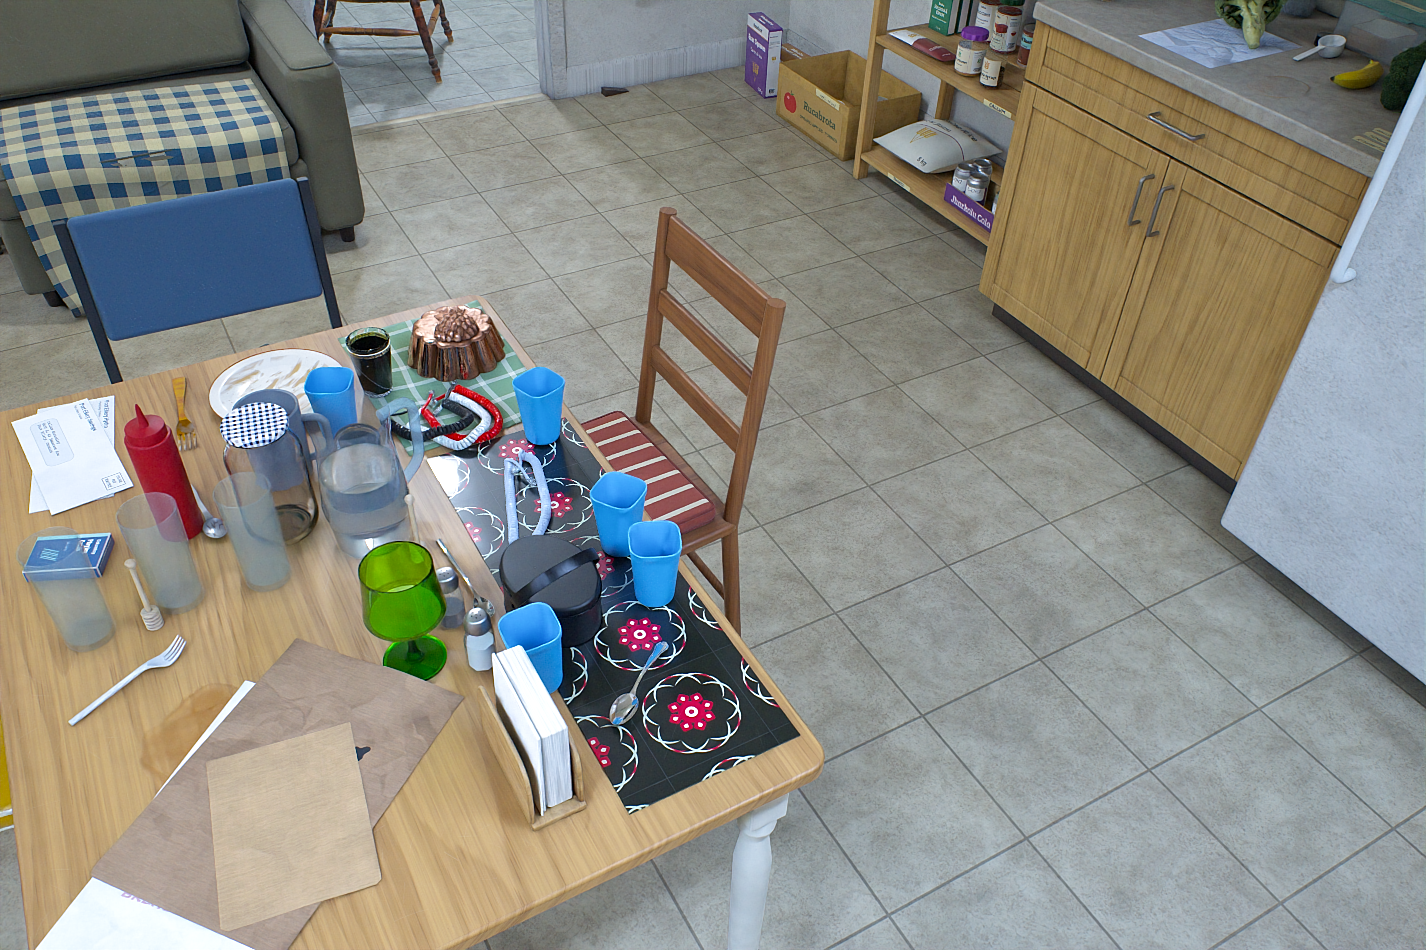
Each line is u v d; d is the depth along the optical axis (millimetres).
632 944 1861
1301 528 2364
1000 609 2452
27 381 2952
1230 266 2480
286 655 1352
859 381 3069
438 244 3549
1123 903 1944
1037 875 1978
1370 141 2159
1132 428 2950
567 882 1145
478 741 1270
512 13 5119
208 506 1545
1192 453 2830
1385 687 2322
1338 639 2417
